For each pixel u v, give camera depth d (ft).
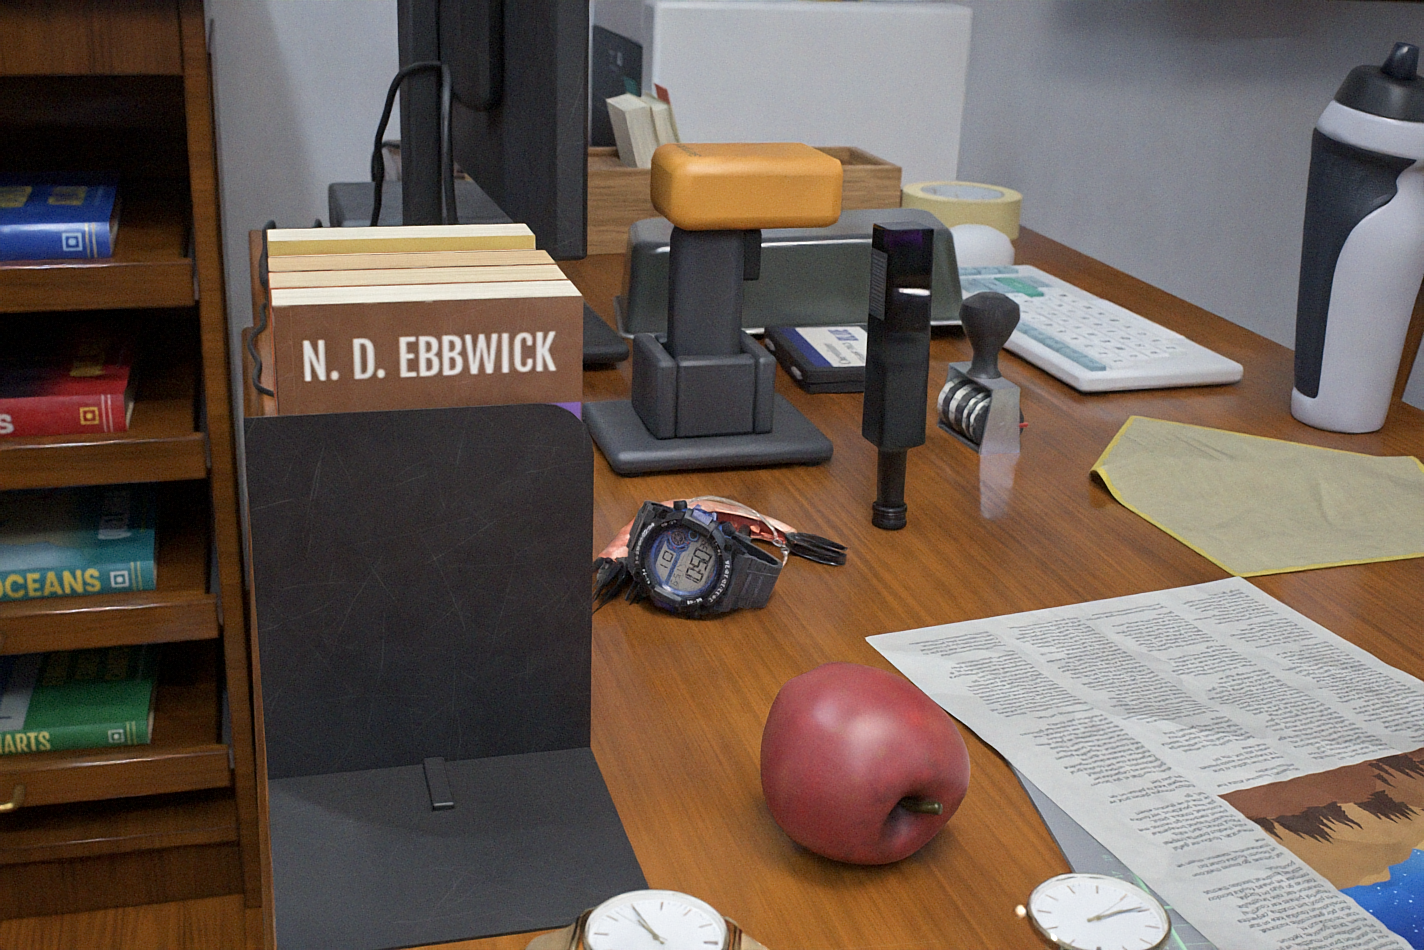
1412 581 2.631
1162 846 1.847
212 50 5.145
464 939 1.655
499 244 2.131
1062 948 1.417
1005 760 2.042
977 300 3.118
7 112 6.134
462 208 4.511
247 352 4.554
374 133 6.659
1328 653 2.360
